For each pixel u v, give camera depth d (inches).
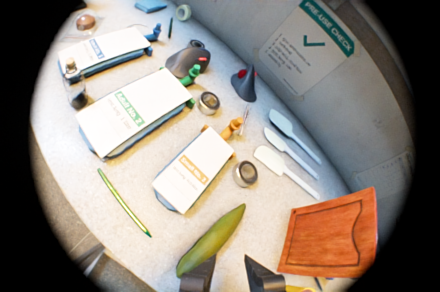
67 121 8.55
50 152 7.19
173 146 11.97
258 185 14.08
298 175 17.21
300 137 20.49
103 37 11.47
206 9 20.06
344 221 9.11
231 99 17.12
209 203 11.39
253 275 5.14
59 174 7.12
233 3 17.75
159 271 7.77
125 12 15.63
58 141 7.76
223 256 10.01
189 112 13.93
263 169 15.13
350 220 8.73
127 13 15.71
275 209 13.82
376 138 16.38
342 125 18.75
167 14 19.13
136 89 11.19
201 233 10.15
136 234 8.24
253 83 18.01
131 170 9.79
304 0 13.32
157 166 10.78
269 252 11.65
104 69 11.53
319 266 8.46
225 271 9.52
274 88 21.84
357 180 20.89
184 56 14.55
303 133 21.30
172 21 18.43
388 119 14.27
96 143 8.40
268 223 12.86
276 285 4.00
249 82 17.39
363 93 15.10
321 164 20.57
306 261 9.55
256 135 16.59
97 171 8.45
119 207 8.45
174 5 21.19
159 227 9.11
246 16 18.05
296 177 16.44
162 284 7.41
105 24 13.41
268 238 12.21
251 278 5.54
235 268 9.92
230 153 12.75
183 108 13.27
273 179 15.20
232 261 10.09
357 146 18.68
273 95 21.54
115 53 11.48
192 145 11.54
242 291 9.19
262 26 17.84
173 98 12.42
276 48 18.54
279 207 14.12
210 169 11.41
